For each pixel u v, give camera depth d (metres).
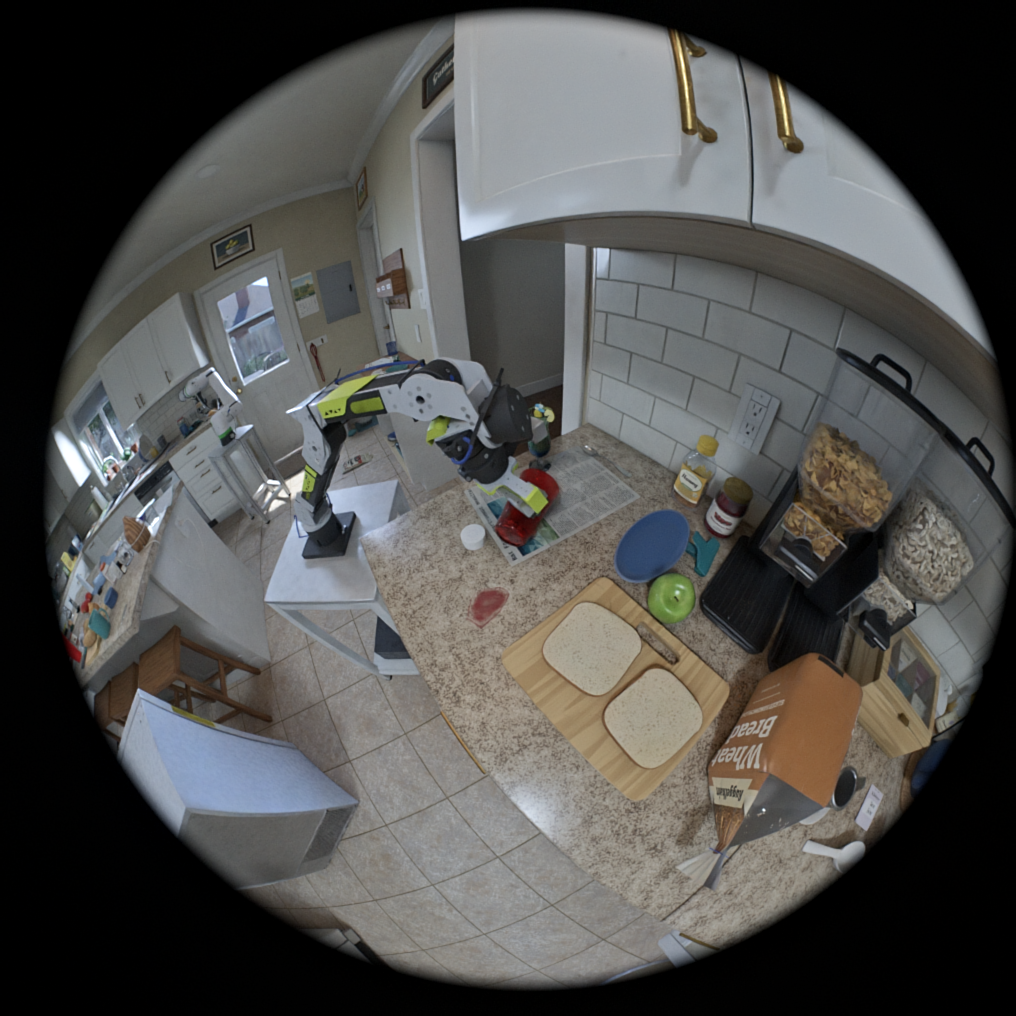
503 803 0.696
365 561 0.605
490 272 1.948
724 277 0.311
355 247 1.755
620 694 0.286
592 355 0.640
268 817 0.216
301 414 0.336
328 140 0.518
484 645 0.366
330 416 0.331
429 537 0.506
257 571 1.427
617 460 0.651
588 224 0.217
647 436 0.629
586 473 0.619
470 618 0.396
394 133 0.572
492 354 2.465
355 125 0.487
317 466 0.420
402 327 1.695
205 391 1.452
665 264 0.377
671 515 0.509
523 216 0.221
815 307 0.217
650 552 0.460
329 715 0.885
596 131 0.107
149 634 0.401
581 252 0.483
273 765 0.458
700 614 0.376
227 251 0.895
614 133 0.101
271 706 0.832
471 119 0.149
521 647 0.349
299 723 0.815
